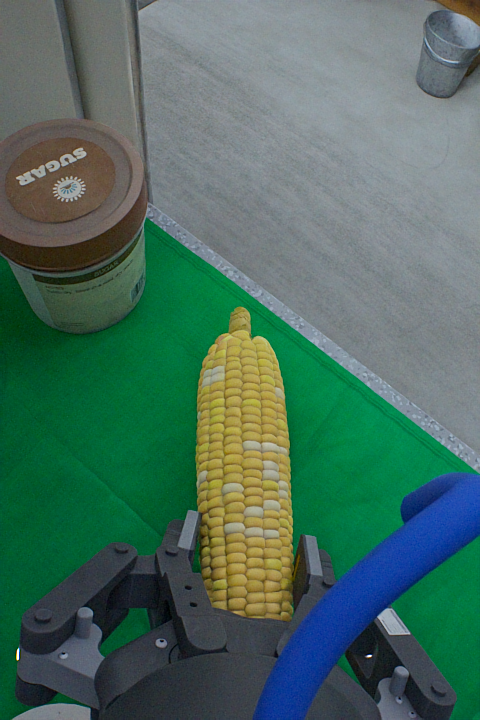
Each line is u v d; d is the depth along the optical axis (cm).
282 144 179.3
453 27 198.4
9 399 34.3
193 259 41.4
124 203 30.9
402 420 38.3
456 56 187.8
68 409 34.6
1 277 38.1
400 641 19.0
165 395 36.2
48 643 15.1
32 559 30.5
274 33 206.8
